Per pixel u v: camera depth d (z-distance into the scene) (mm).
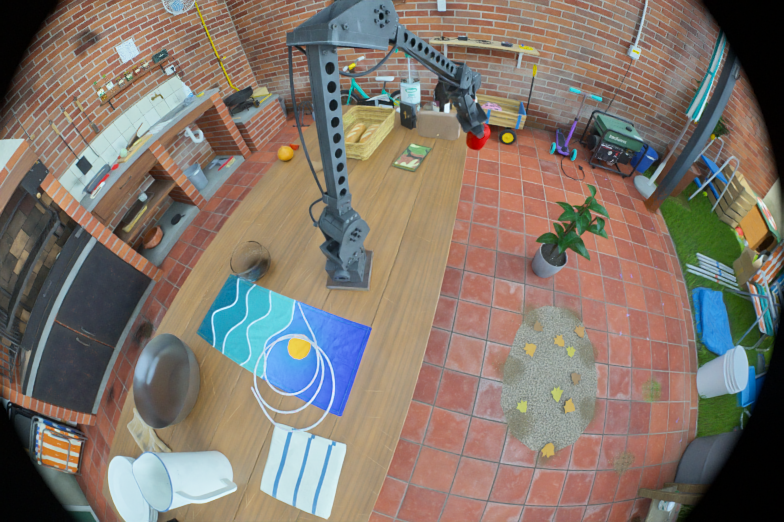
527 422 901
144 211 1625
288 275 665
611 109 1631
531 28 1439
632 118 1557
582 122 1918
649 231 1339
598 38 1189
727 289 787
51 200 879
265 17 1992
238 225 817
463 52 1887
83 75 830
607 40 1154
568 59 1501
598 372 941
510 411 949
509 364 1077
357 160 932
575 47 1377
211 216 2053
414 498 787
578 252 1051
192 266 1728
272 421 444
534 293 1266
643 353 907
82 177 1171
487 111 1926
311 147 1047
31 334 536
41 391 510
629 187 1621
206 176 2392
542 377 1006
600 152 1655
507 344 1137
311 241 724
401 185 814
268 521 311
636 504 419
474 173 1894
